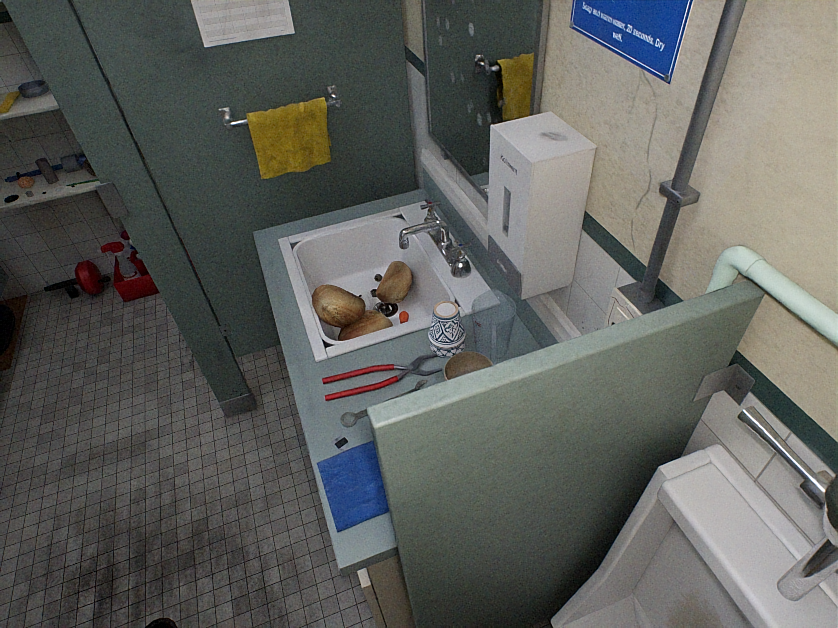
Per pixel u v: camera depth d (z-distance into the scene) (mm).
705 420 750
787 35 488
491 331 1206
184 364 2368
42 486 1984
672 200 648
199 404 2205
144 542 1808
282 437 2066
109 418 2185
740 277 619
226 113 1403
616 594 1018
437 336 1126
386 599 1048
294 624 1600
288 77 1402
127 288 2646
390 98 1533
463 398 506
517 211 866
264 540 1786
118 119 1326
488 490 651
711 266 656
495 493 664
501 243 967
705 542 645
